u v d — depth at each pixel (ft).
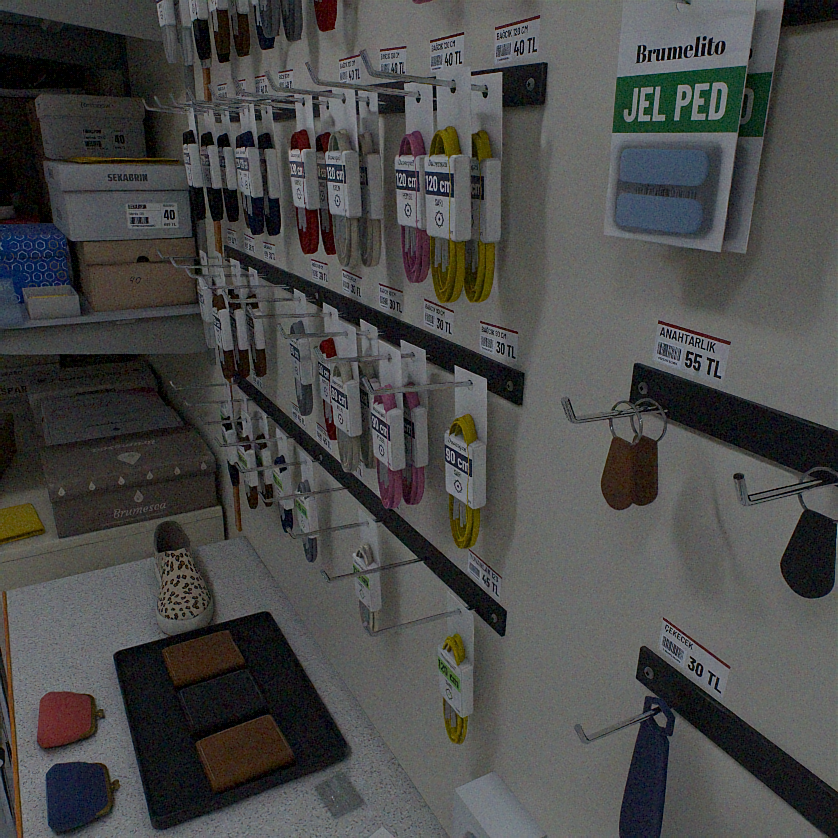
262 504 4.512
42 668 3.868
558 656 2.048
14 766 3.260
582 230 1.707
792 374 1.301
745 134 1.230
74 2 4.233
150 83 5.741
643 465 1.516
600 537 1.816
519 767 2.323
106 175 4.608
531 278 1.897
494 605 2.274
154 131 5.881
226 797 3.069
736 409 1.394
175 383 6.741
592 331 1.729
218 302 3.589
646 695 1.759
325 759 3.268
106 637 4.121
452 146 1.765
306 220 2.646
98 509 5.187
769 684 1.444
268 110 3.111
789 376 1.306
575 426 1.835
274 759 3.241
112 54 6.363
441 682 2.456
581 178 1.684
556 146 1.740
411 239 2.186
